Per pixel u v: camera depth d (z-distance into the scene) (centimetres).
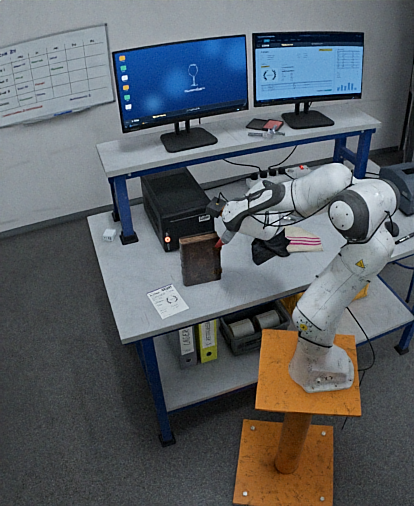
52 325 265.9
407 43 365.4
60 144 315.5
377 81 381.2
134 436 206.8
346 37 175.6
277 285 165.4
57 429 209.0
